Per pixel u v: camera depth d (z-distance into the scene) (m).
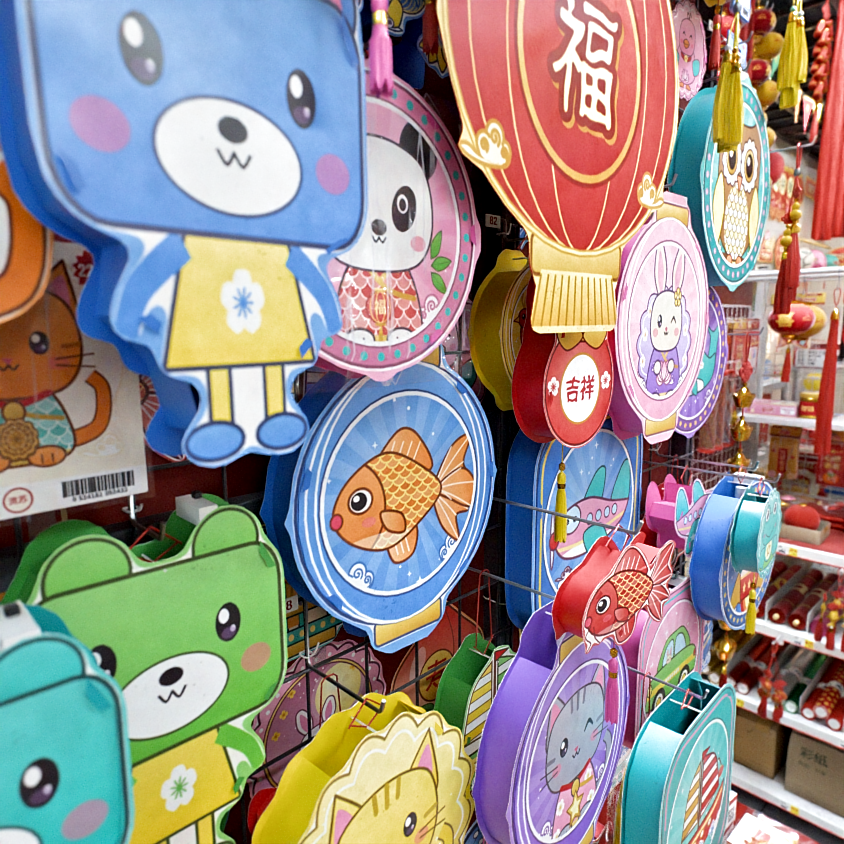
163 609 0.442
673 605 0.956
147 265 0.302
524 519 0.774
